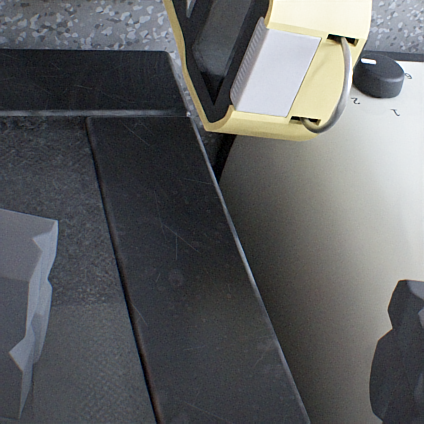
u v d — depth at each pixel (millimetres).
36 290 86
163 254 280
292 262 362
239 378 246
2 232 88
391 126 381
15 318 82
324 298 339
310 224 357
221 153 439
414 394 89
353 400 316
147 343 248
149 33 391
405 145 372
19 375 84
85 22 376
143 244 281
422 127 387
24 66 345
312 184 365
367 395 310
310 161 372
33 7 363
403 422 91
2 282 81
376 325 314
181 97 354
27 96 329
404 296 99
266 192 390
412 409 91
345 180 357
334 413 325
